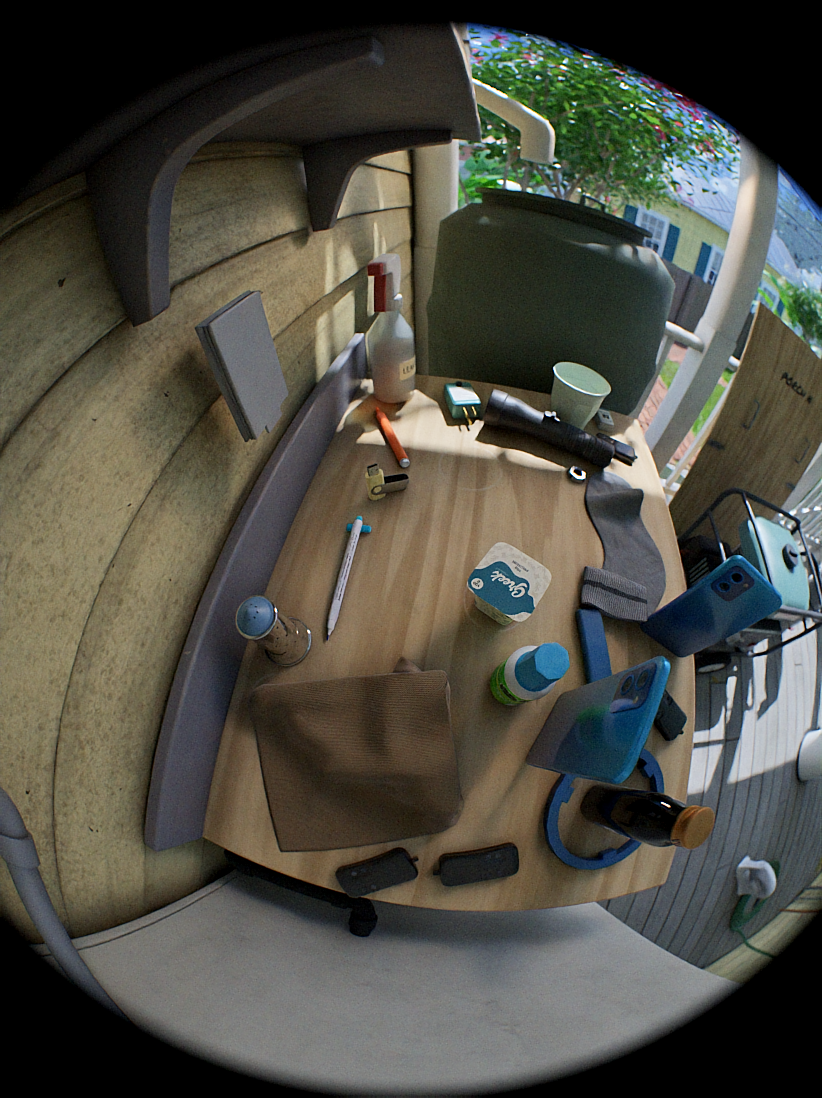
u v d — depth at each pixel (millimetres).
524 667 220
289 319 306
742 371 656
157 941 71
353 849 222
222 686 272
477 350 531
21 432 80
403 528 380
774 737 788
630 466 429
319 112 64
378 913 254
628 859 190
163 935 84
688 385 835
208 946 100
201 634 241
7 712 70
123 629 184
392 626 326
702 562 978
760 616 174
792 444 722
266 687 269
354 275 444
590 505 384
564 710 247
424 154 407
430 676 255
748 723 872
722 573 189
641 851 191
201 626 244
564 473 418
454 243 408
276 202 186
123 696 178
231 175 116
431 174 471
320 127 97
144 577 205
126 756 169
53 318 67
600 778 131
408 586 346
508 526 378
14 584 89
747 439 844
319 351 408
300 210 225
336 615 324
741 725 881
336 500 402
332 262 349
